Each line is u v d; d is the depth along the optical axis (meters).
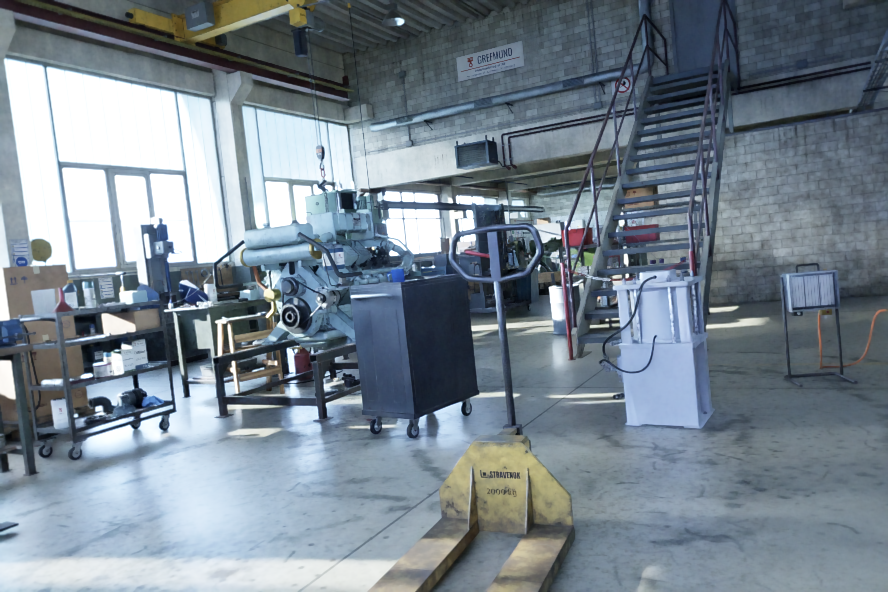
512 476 2.580
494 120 13.934
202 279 11.546
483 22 13.849
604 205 23.955
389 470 3.669
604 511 2.821
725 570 2.241
